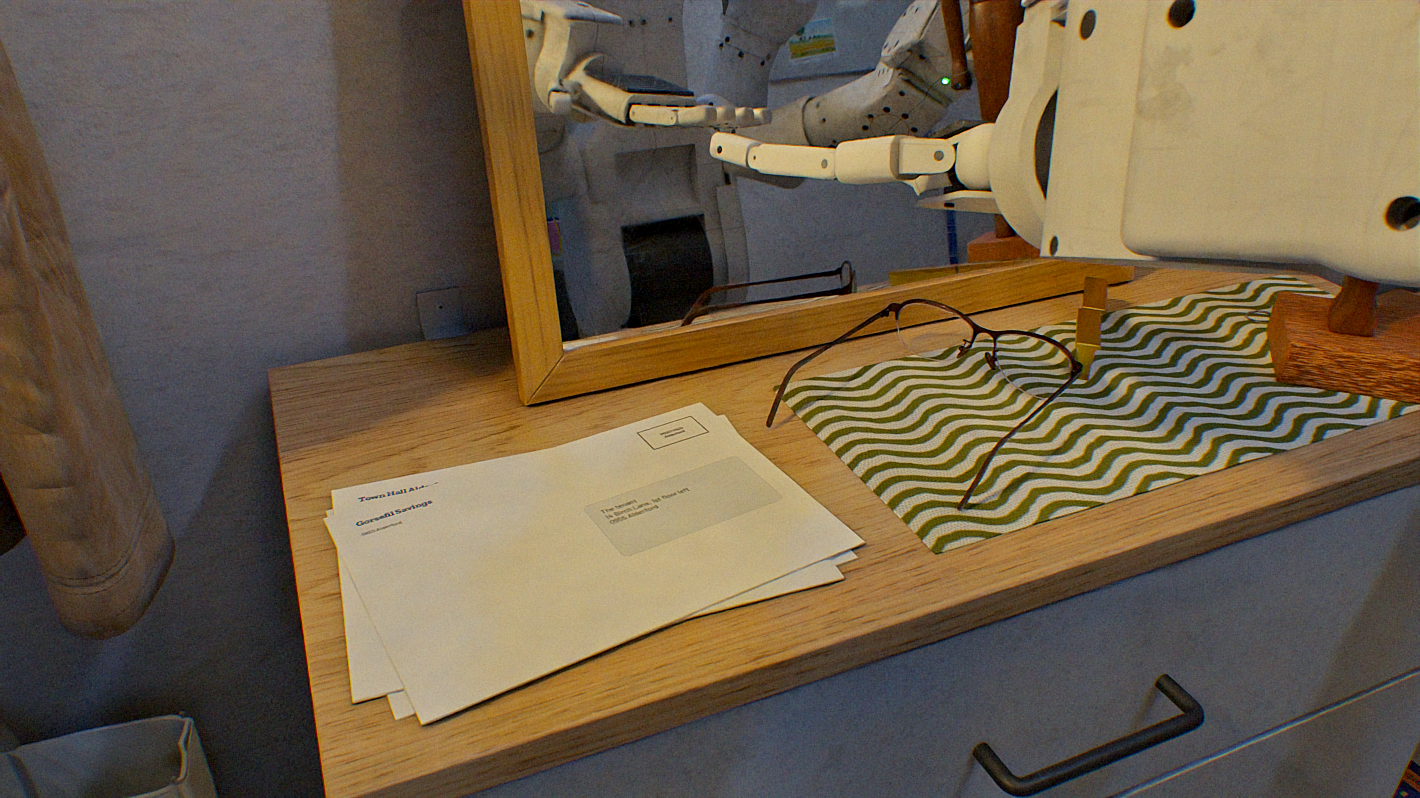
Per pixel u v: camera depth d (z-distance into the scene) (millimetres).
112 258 643
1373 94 218
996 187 375
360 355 712
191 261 662
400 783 410
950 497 568
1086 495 569
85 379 583
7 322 483
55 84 589
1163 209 255
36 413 509
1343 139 222
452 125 687
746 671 461
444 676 450
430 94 673
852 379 681
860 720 517
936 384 674
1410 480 616
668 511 552
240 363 704
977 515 554
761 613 491
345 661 464
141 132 617
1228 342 726
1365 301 654
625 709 441
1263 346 720
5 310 479
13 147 535
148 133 619
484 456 605
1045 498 567
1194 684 634
